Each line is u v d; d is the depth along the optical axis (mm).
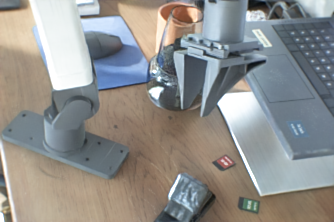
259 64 778
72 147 876
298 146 762
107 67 1069
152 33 1175
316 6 1260
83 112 815
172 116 989
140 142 934
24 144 893
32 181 850
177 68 780
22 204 817
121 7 1239
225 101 1024
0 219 930
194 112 1002
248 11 1226
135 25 1192
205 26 758
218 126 981
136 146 926
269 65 894
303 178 900
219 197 862
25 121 929
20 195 829
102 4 1241
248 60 757
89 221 806
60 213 811
